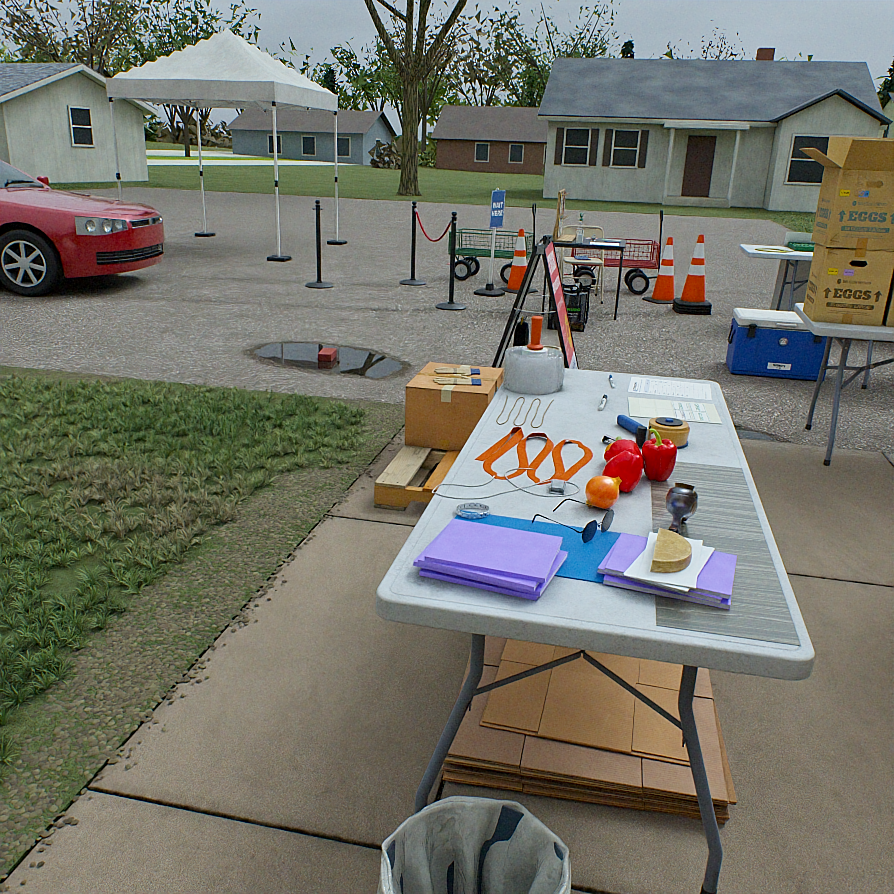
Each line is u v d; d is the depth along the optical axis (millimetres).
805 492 3992
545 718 2181
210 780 2050
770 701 2430
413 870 1430
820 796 2071
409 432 4045
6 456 4062
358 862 1830
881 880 1833
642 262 9869
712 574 1537
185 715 2279
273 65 11857
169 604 2809
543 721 2169
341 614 2801
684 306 8500
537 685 2310
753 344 6045
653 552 1590
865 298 4142
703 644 1368
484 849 1503
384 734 2233
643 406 2660
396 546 3296
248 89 10706
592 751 2083
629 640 1390
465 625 1449
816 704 2424
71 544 3206
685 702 1611
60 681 2392
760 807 2028
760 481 4109
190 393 5105
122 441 4223
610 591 1523
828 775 2143
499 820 1478
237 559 3132
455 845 1481
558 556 1599
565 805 2012
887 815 2018
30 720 2231
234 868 1803
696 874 1831
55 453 4124
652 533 1669
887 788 2106
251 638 2646
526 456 2187
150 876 1776
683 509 1725
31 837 1859
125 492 3698
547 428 2420
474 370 4269
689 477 2082
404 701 2370
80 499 3557
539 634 1423
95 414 4731
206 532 3346
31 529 3267
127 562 3013
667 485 2026
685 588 1468
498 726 2154
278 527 3412
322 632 2693
